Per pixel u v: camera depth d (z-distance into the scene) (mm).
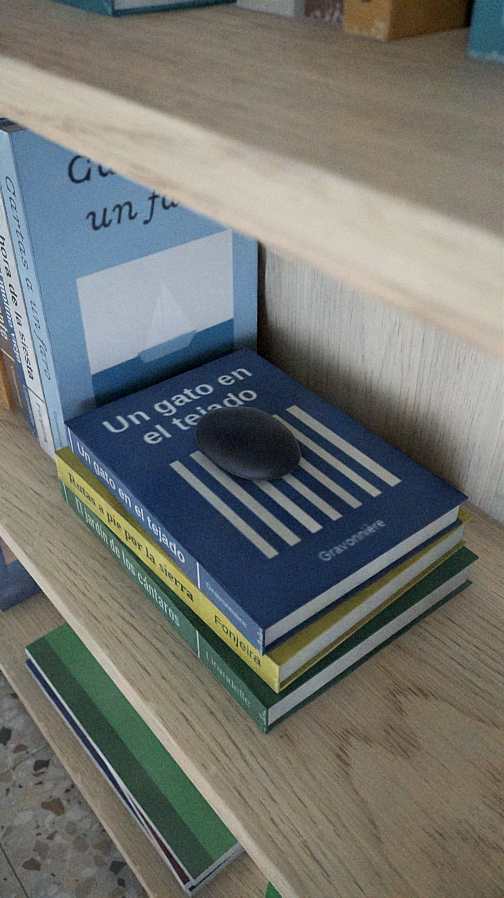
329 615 419
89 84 208
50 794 854
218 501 459
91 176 471
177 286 560
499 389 503
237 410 499
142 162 200
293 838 374
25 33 267
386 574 443
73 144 226
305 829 378
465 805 387
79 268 497
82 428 518
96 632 474
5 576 931
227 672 428
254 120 179
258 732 420
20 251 482
